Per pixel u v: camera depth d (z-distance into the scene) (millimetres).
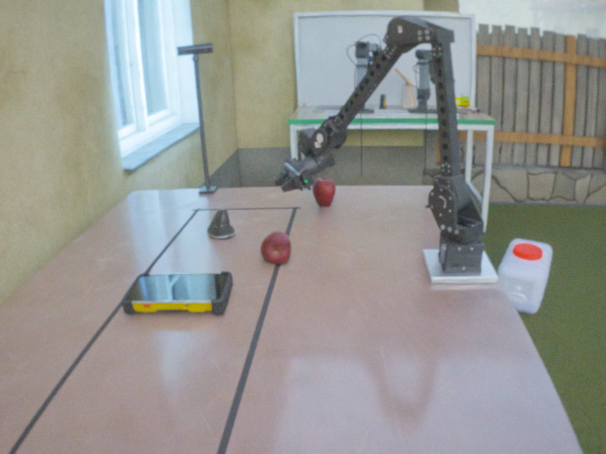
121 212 1637
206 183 1772
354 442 665
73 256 1311
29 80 1315
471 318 940
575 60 3514
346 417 714
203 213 1577
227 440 679
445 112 1020
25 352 883
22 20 1225
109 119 1866
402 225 1405
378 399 747
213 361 858
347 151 3939
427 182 4008
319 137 1331
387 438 668
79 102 1628
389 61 1097
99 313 1021
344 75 3635
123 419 719
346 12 3408
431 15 3341
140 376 820
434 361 825
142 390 785
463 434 659
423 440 657
